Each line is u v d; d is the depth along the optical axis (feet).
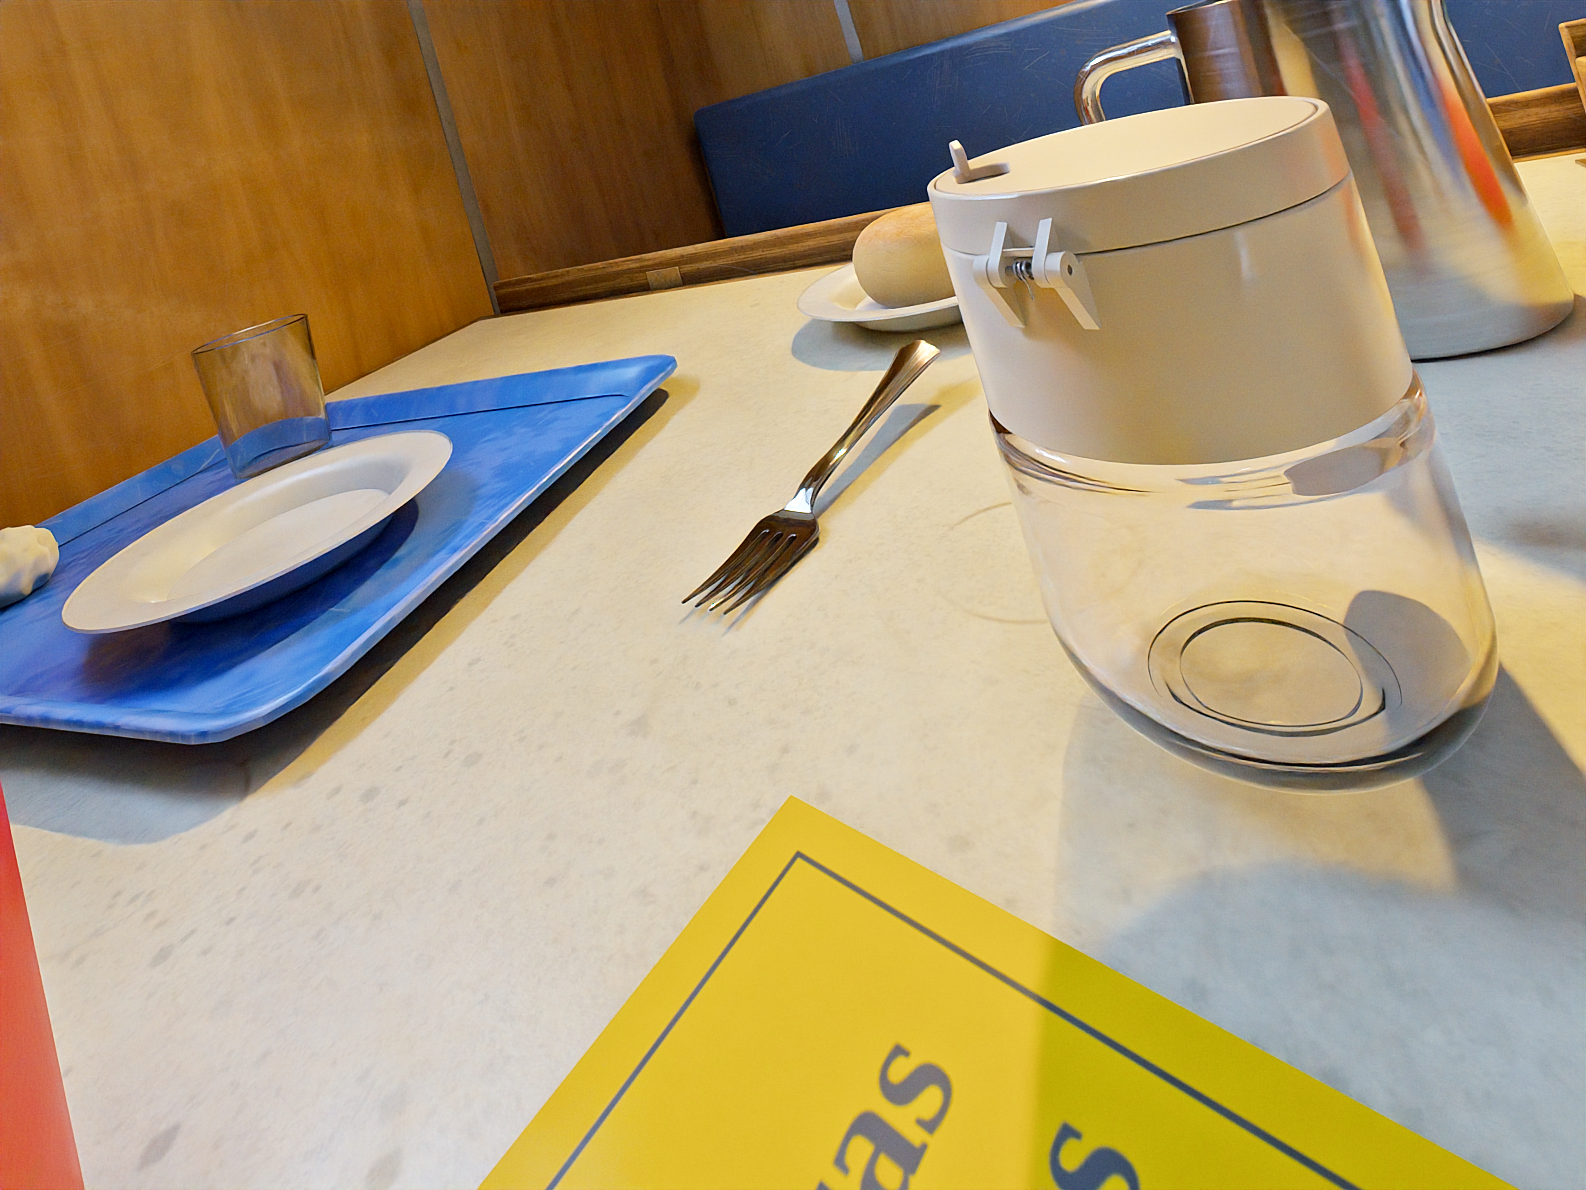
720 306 2.242
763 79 4.547
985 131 3.840
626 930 0.559
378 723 0.858
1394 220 0.990
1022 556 0.835
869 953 0.482
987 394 0.620
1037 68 3.695
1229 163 0.481
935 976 0.461
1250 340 0.477
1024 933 0.470
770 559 0.941
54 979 0.651
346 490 1.489
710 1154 0.410
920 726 0.660
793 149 4.336
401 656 0.971
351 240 2.817
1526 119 1.641
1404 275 0.987
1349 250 0.496
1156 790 0.553
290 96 2.766
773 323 1.931
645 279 2.767
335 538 1.164
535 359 2.231
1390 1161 0.345
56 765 0.946
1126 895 0.494
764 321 1.970
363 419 2.025
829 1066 0.433
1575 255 1.147
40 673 1.168
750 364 1.680
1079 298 0.497
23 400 1.990
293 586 1.178
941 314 1.546
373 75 3.062
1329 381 0.478
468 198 3.278
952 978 0.457
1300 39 1.029
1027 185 0.547
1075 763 0.590
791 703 0.723
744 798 0.639
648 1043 0.468
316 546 1.156
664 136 4.543
